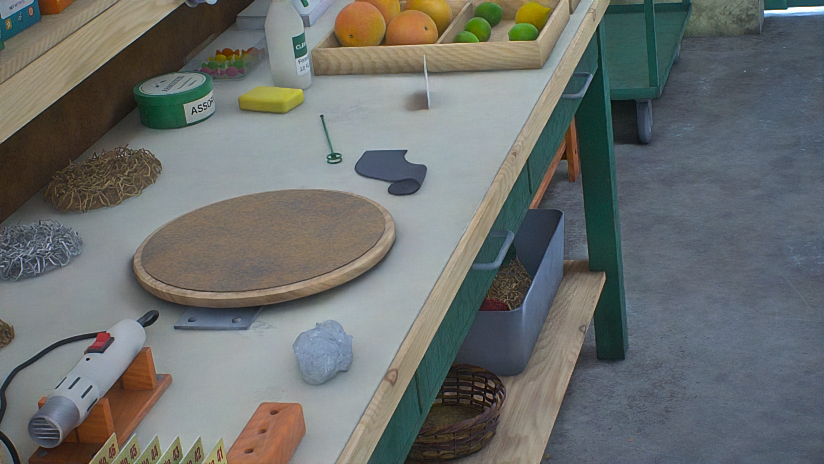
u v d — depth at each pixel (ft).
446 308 7.121
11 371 6.805
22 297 7.477
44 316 7.262
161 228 7.761
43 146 8.753
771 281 13.252
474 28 10.019
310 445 5.975
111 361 6.228
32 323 7.210
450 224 7.667
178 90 9.359
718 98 17.272
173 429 6.201
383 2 10.373
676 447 11.148
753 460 10.891
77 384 6.026
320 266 7.151
